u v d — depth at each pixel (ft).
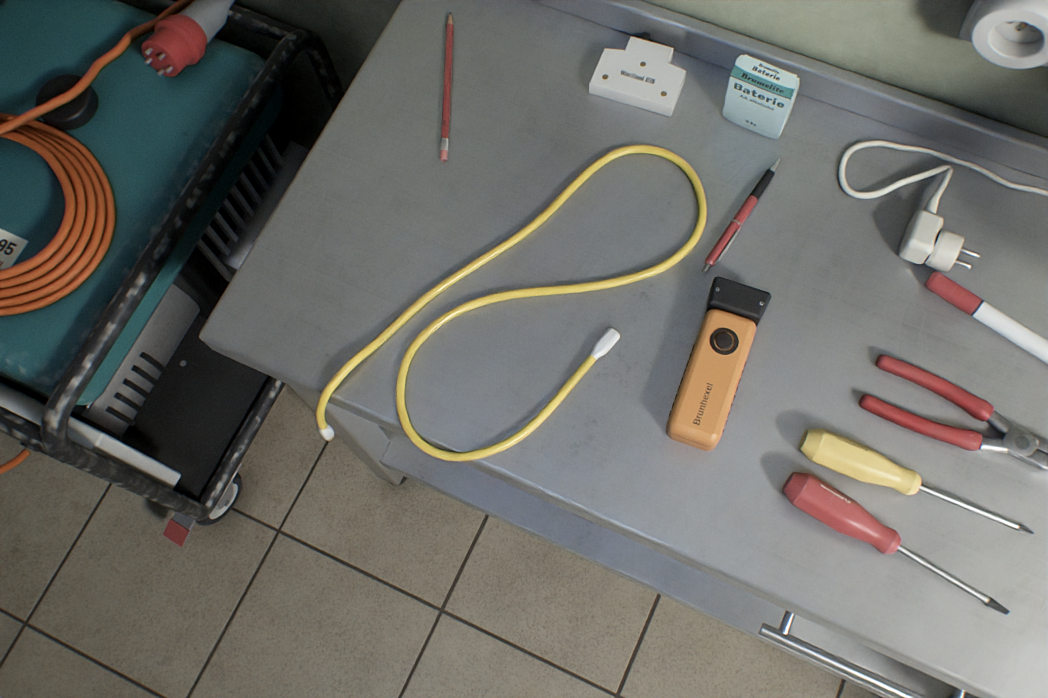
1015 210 2.944
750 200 2.968
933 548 2.623
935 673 2.560
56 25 4.056
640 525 2.687
